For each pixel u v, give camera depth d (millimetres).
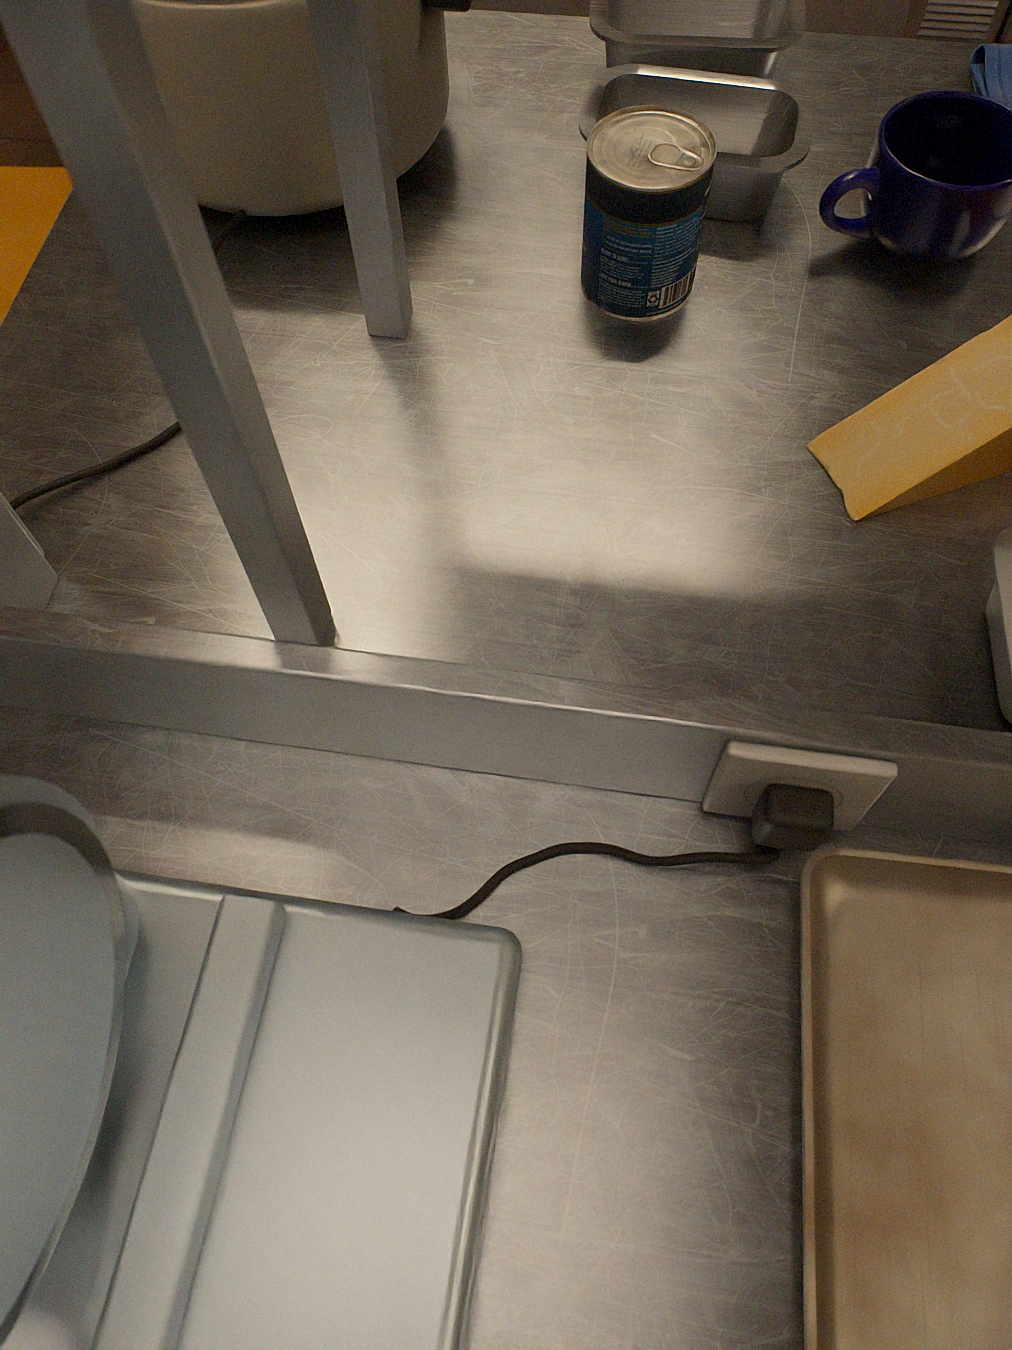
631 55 853
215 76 698
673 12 894
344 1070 489
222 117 725
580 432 729
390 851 591
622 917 570
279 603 608
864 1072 526
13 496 716
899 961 551
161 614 668
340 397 750
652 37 833
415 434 732
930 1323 475
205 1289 449
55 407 753
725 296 787
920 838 586
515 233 826
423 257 815
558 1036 542
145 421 744
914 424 682
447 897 577
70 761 622
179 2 664
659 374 753
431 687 526
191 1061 472
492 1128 482
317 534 694
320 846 593
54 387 762
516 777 610
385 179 660
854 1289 482
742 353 760
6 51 2473
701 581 669
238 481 506
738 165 758
